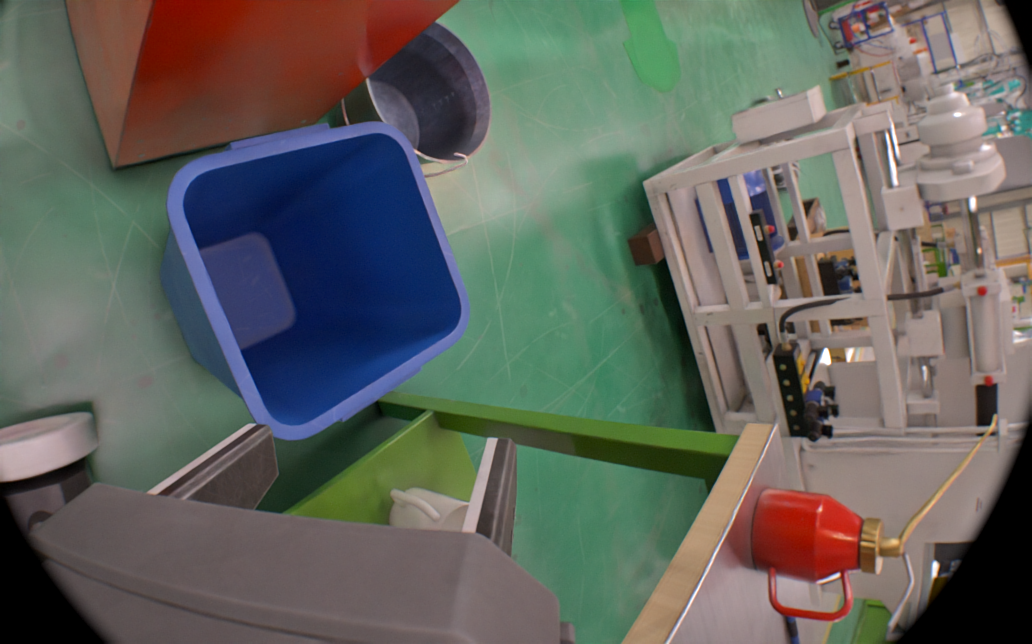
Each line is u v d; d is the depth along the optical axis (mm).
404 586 75
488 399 1284
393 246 695
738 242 1949
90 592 68
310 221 824
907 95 6442
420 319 691
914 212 1394
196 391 828
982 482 1315
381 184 667
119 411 739
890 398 1459
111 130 663
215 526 87
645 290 1904
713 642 360
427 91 1197
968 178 1224
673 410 1922
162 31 421
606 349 1673
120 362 753
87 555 74
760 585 434
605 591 1490
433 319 672
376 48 700
